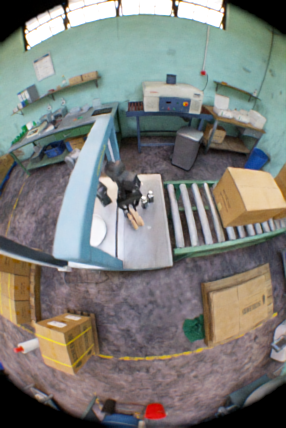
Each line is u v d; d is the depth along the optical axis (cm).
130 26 54.1
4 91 71.6
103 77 132.4
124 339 93.2
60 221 28.3
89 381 50.6
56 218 161.3
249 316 81.4
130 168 202.6
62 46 58.5
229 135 239.8
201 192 180.0
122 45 85.7
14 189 193.0
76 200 31.2
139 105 165.7
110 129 55.7
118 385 52.9
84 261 29.8
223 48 73.1
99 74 126.1
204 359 73.5
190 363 72.8
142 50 96.9
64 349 45.5
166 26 54.6
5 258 77.8
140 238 78.9
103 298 116.1
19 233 147.5
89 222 32.0
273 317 83.4
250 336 78.4
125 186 57.1
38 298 103.5
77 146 198.7
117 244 78.3
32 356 50.5
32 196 181.4
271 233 77.5
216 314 89.2
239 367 52.1
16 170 224.4
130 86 154.0
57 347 45.0
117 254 75.3
